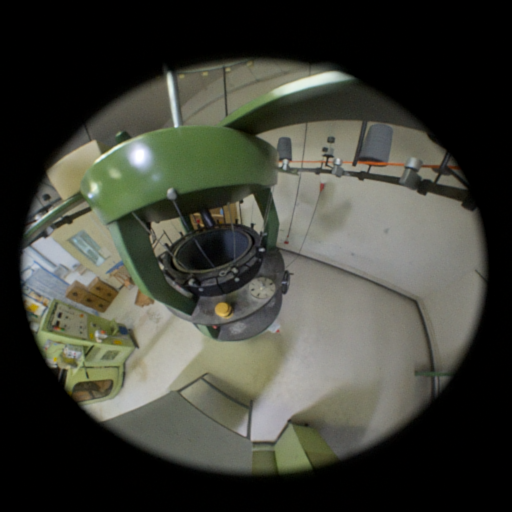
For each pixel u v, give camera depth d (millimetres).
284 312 1631
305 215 1855
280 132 805
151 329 1267
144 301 1462
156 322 1383
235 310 421
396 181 151
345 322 1363
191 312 393
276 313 861
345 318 1416
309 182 1334
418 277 962
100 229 1020
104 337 505
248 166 131
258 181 168
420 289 994
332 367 879
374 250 1462
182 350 1115
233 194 201
